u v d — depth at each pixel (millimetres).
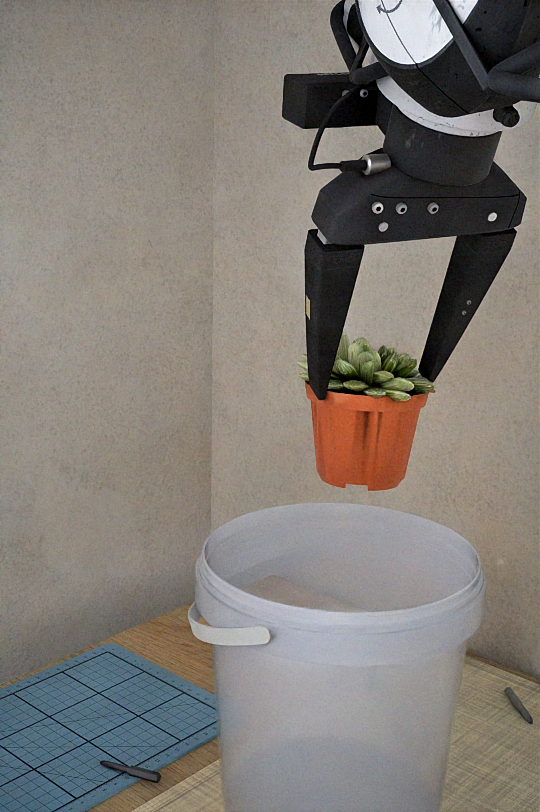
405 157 576
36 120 934
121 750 801
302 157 1023
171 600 1183
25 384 979
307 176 1023
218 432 1172
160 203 1060
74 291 1001
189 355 1131
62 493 1037
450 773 784
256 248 1084
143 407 1095
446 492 979
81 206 988
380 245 979
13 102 914
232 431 1157
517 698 875
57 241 976
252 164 1068
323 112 613
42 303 976
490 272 664
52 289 982
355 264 614
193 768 785
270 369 1102
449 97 412
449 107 419
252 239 1086
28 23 910
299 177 1030
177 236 1085
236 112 1070
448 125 541
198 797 750
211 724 838
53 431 1014
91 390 1039
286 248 1057
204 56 1066
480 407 938
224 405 1158
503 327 908
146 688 888
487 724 849
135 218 1040
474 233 626
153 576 1154
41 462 1010
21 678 905
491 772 786
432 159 568
